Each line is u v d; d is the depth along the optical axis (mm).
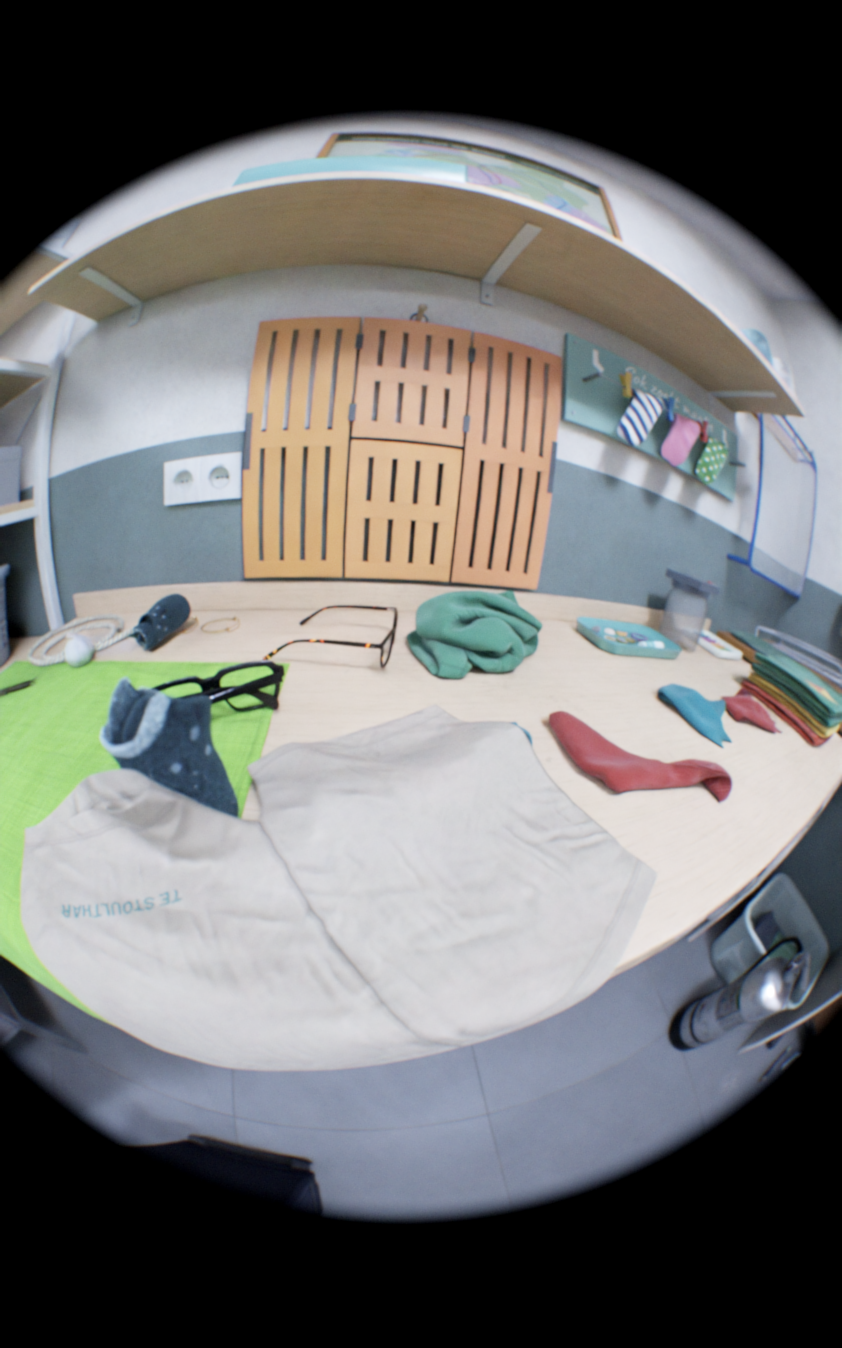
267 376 412
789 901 475
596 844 200
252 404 417
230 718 303
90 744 233
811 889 391
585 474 547
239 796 220
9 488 293
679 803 229
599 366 423
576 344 402
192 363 368
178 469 452
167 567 537
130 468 435
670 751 296
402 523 545
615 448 522
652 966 602
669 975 549
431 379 434
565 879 177
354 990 115
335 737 296
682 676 477
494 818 223
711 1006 298
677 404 451
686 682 456
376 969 127
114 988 75
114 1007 69
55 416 320
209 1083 273
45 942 71
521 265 269
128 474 440
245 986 105
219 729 287
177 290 265
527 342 417
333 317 359
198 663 392
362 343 390
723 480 536
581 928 144
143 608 548
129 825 136
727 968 436
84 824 152
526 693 392
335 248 256
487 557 588
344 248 258
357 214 168
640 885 163
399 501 528
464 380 438
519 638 420
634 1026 431
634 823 216
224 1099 241
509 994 113
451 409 462
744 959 389
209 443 451
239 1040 82
